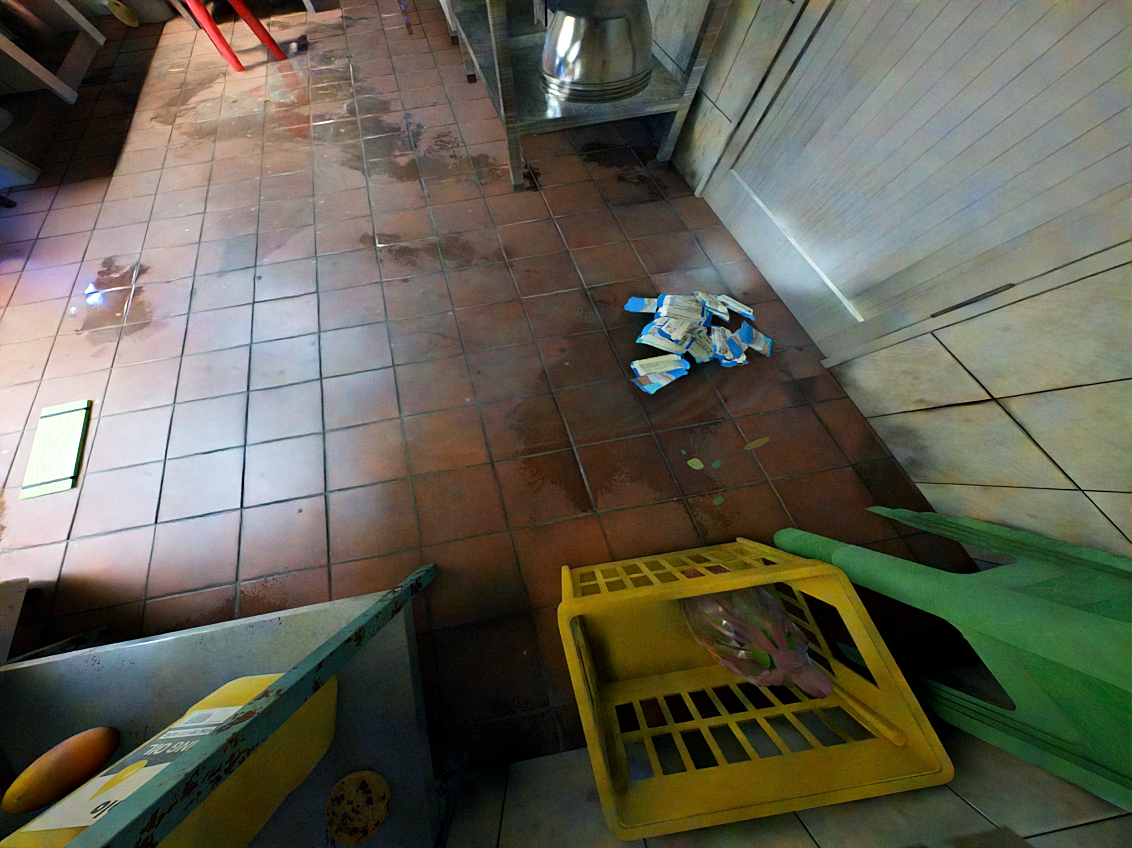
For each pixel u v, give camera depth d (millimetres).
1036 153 377
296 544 614
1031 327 414
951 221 462
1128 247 333
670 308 651
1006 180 404
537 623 549
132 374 779
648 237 885
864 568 421
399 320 808
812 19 538
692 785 346
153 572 605
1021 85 373
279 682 270
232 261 912
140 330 830
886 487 608
